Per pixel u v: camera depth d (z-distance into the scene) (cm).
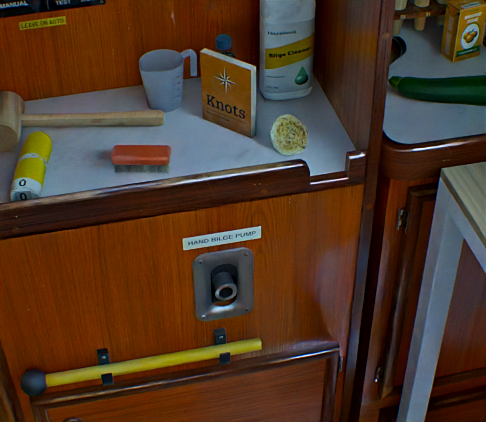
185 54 151.4
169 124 144.2
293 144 138.0
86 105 148.6
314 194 133.9
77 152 138.5
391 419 174.3
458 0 151.0
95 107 148.1
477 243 121.2
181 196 128.1
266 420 165.5
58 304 135.9
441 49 156.8
